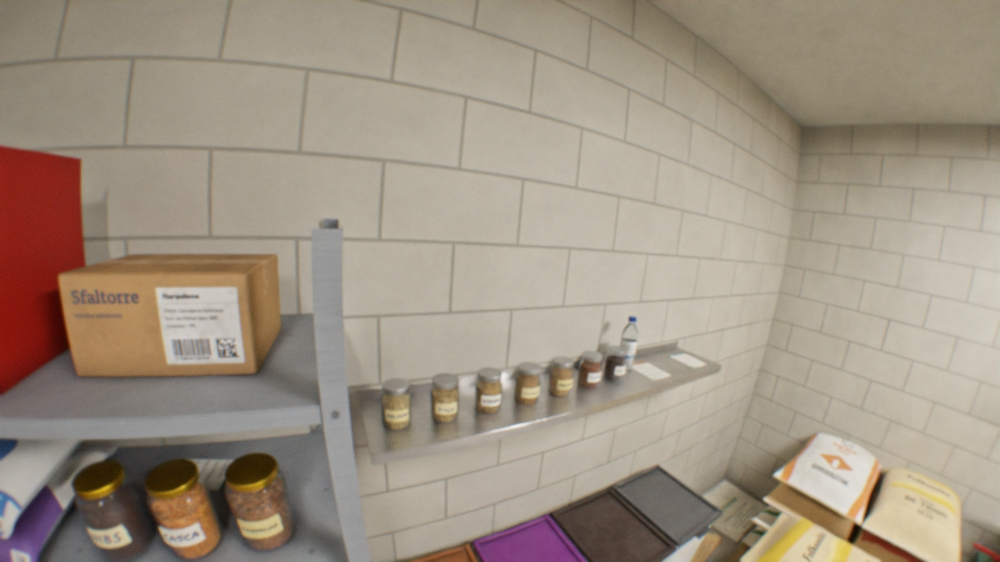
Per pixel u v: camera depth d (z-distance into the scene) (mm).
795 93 1506
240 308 423
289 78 636
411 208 851
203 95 553
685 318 1570
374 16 687
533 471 1285
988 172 1011
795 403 2037
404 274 880
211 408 347
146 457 564
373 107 746
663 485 1521
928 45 743
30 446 307
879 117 1427
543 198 1038
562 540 1190
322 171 725
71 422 242
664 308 1464
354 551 470
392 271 862
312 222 739
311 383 456
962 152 1117
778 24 1002
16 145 342
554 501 1400
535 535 1208
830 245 1846
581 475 1447
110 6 385
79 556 289
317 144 705
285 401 399
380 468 957
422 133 820
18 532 220
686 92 1265
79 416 252
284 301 742
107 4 379
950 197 1208
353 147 747
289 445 750
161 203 558
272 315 565
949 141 1169
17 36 273
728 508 2105
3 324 229
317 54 651
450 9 768
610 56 1044
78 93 402
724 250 1636
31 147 366
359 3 661
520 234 1026
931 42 721
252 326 439
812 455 1506
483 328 1033
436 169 860
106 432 268
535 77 933
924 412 1324
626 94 1111
